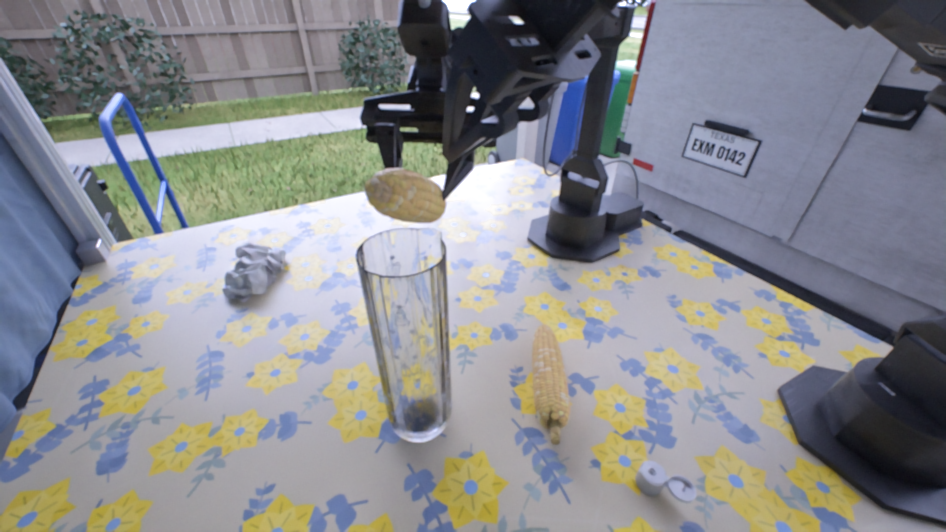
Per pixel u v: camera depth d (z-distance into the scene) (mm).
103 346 632
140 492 449
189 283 767
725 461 478
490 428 513
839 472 463
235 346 631
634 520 424
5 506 438
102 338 646
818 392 549
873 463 464
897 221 1398
